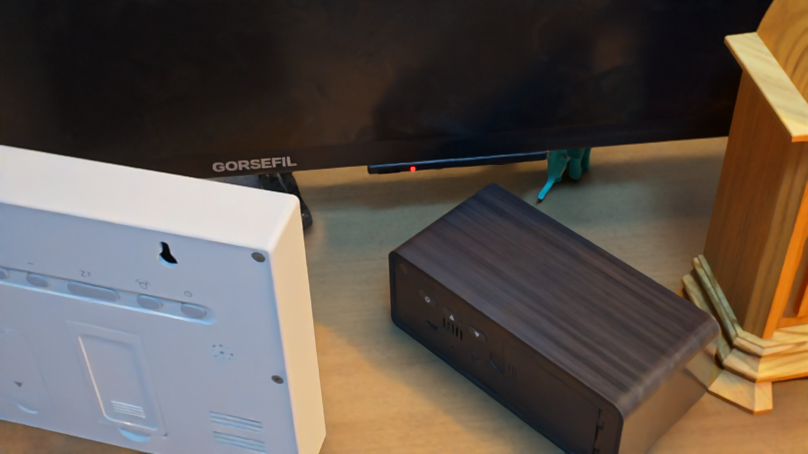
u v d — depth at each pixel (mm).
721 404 565
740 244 544
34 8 529
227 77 565
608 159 708
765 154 503
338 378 584
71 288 479
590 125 609
